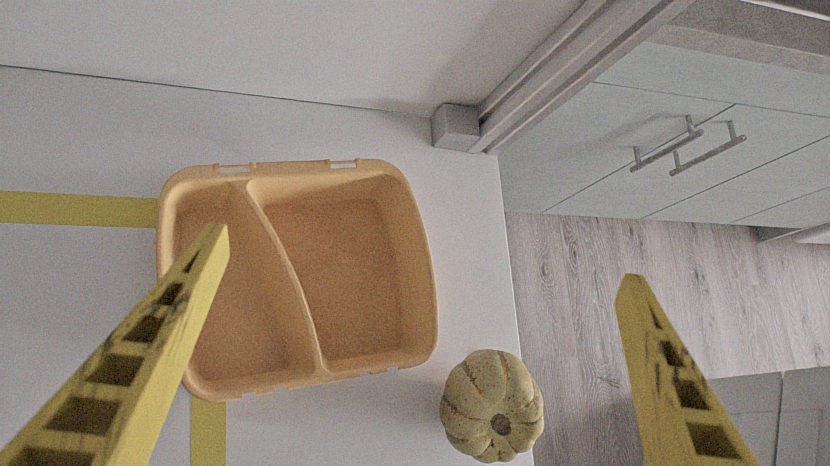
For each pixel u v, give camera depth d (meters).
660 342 0.136
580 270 1.746
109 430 0.107
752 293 1.959
